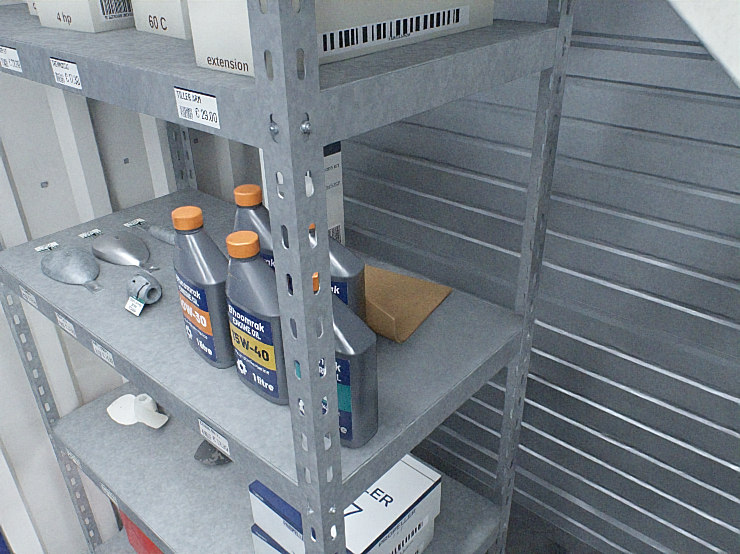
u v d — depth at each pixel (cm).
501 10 135.9
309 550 79.3
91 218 147.9
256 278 81.7
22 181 136.1
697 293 131.0
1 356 144.6
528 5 131.5
